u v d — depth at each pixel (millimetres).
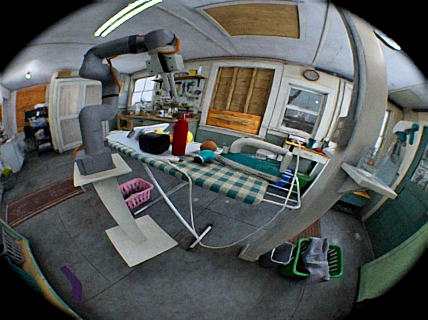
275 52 959
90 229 720
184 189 1574
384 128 842
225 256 777
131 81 2520
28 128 1191
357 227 954
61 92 1199
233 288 479
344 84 904
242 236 994
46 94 1243
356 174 199
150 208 1174
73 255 400
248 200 333
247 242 928
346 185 278
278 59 1086
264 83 1533
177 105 2303
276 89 1448
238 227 1099
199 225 1076
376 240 525
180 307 278
